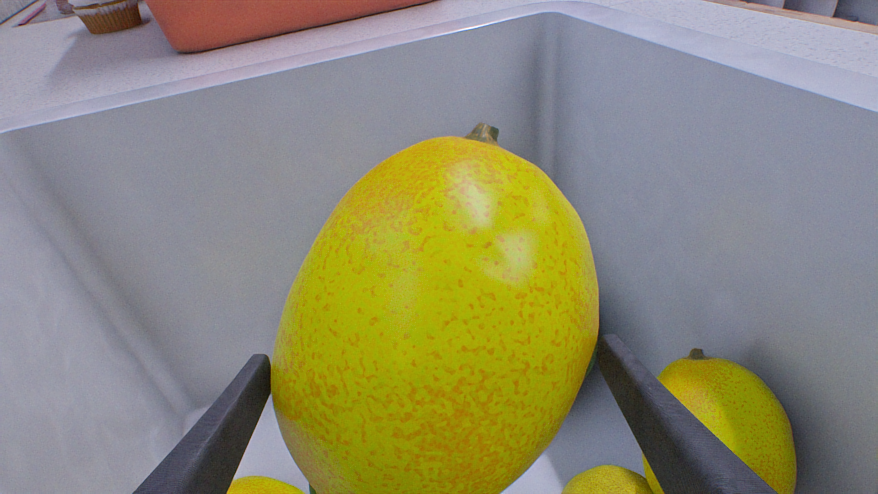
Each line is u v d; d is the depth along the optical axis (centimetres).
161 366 41.2
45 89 41.8
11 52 55.3
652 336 36.6
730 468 7.7
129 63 45.5
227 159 34.7
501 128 40.6
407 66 35.5
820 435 25.6
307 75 33.6
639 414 9.9
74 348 30.7
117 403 33.6
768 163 24.0
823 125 21.2
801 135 22.1
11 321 25.9
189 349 41.4
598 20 33.0
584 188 39.5
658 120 29.9
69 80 43.2
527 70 38.8
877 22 257.2
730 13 36.1
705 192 28.1
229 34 45.3
